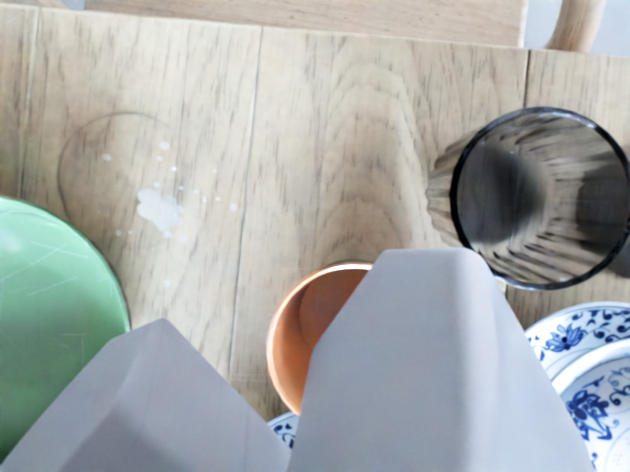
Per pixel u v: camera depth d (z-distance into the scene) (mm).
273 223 362
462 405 83
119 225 365
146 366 131
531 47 1090
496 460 78
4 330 360
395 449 82
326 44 361
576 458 121
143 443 122
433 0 559
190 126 364
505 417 86
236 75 363
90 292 355
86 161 366
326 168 361
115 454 117
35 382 359
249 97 363
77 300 358
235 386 362
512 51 357
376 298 110
